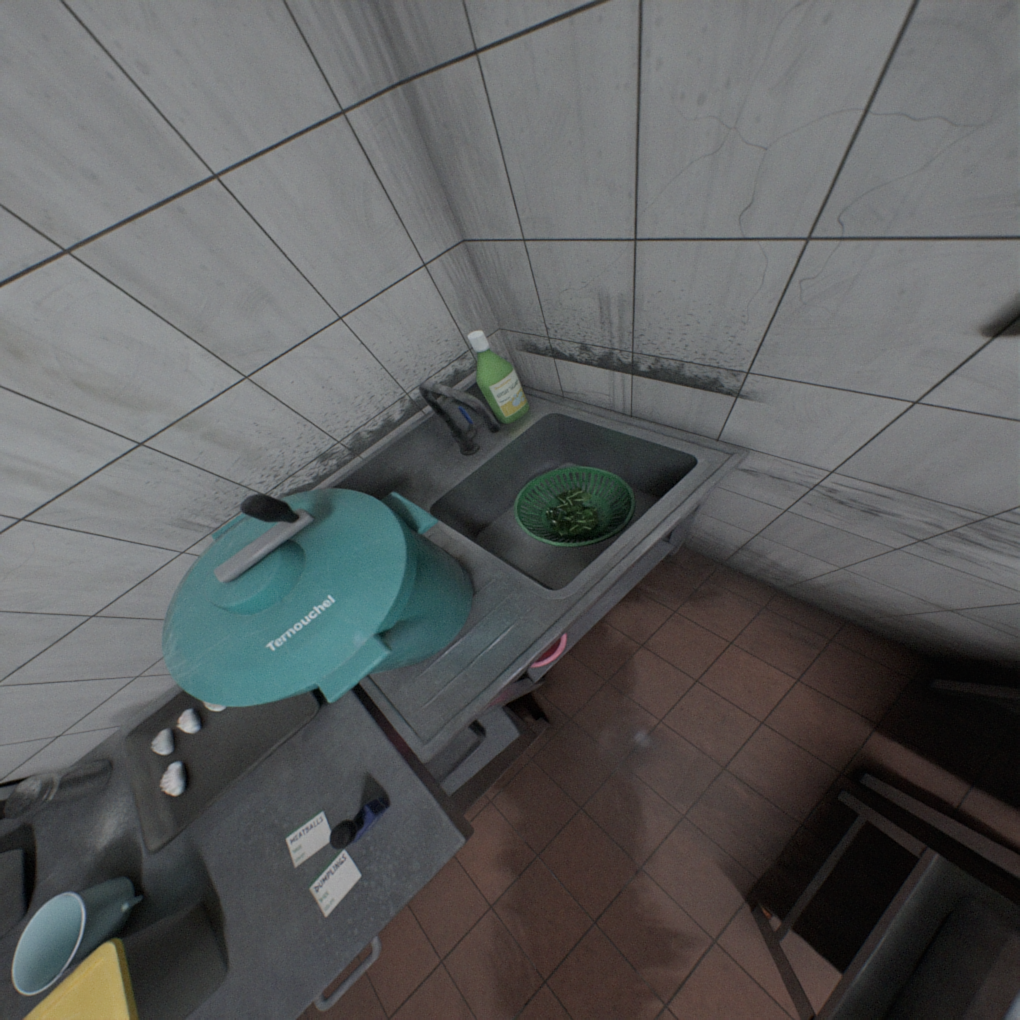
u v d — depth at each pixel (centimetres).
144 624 68.8
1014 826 79.9
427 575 44.7
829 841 85.9
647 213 41.1
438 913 97.5
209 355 49.1
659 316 52.3
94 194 35.3
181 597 42.4
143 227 38.5
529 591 61.0
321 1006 47.4
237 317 48.4
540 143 41.0
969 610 70.9
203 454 56.5
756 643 112.2
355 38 39.6
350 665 33.5
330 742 57.2
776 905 82.8
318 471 72.1
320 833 50.4
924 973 55.4
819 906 81.0
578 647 125.8
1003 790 83.1
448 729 51.8
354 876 46.6
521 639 56.9
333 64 39.8
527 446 88.4
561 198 45.2
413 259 58.1
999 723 89.1
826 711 99.0
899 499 56.5
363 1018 90.4
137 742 65.2
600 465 95.8
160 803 58.5
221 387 52.3
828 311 39.3
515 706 120.8
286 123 40.3
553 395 90.9
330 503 44.9
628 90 32.9
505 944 90.9
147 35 31.9
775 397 53.1
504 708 104.3
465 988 88.6
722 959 80.6
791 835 88.1
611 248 47.3
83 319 39.9
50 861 58.7
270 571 36.6
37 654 59.6
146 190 37.1
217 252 43.3
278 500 35.1
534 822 102.7
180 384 49.1
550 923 90.8
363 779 52.9
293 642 34.5
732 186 34.6
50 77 30.3
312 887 47.2
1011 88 22.6
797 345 44.5
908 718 93.9
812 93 27.1
